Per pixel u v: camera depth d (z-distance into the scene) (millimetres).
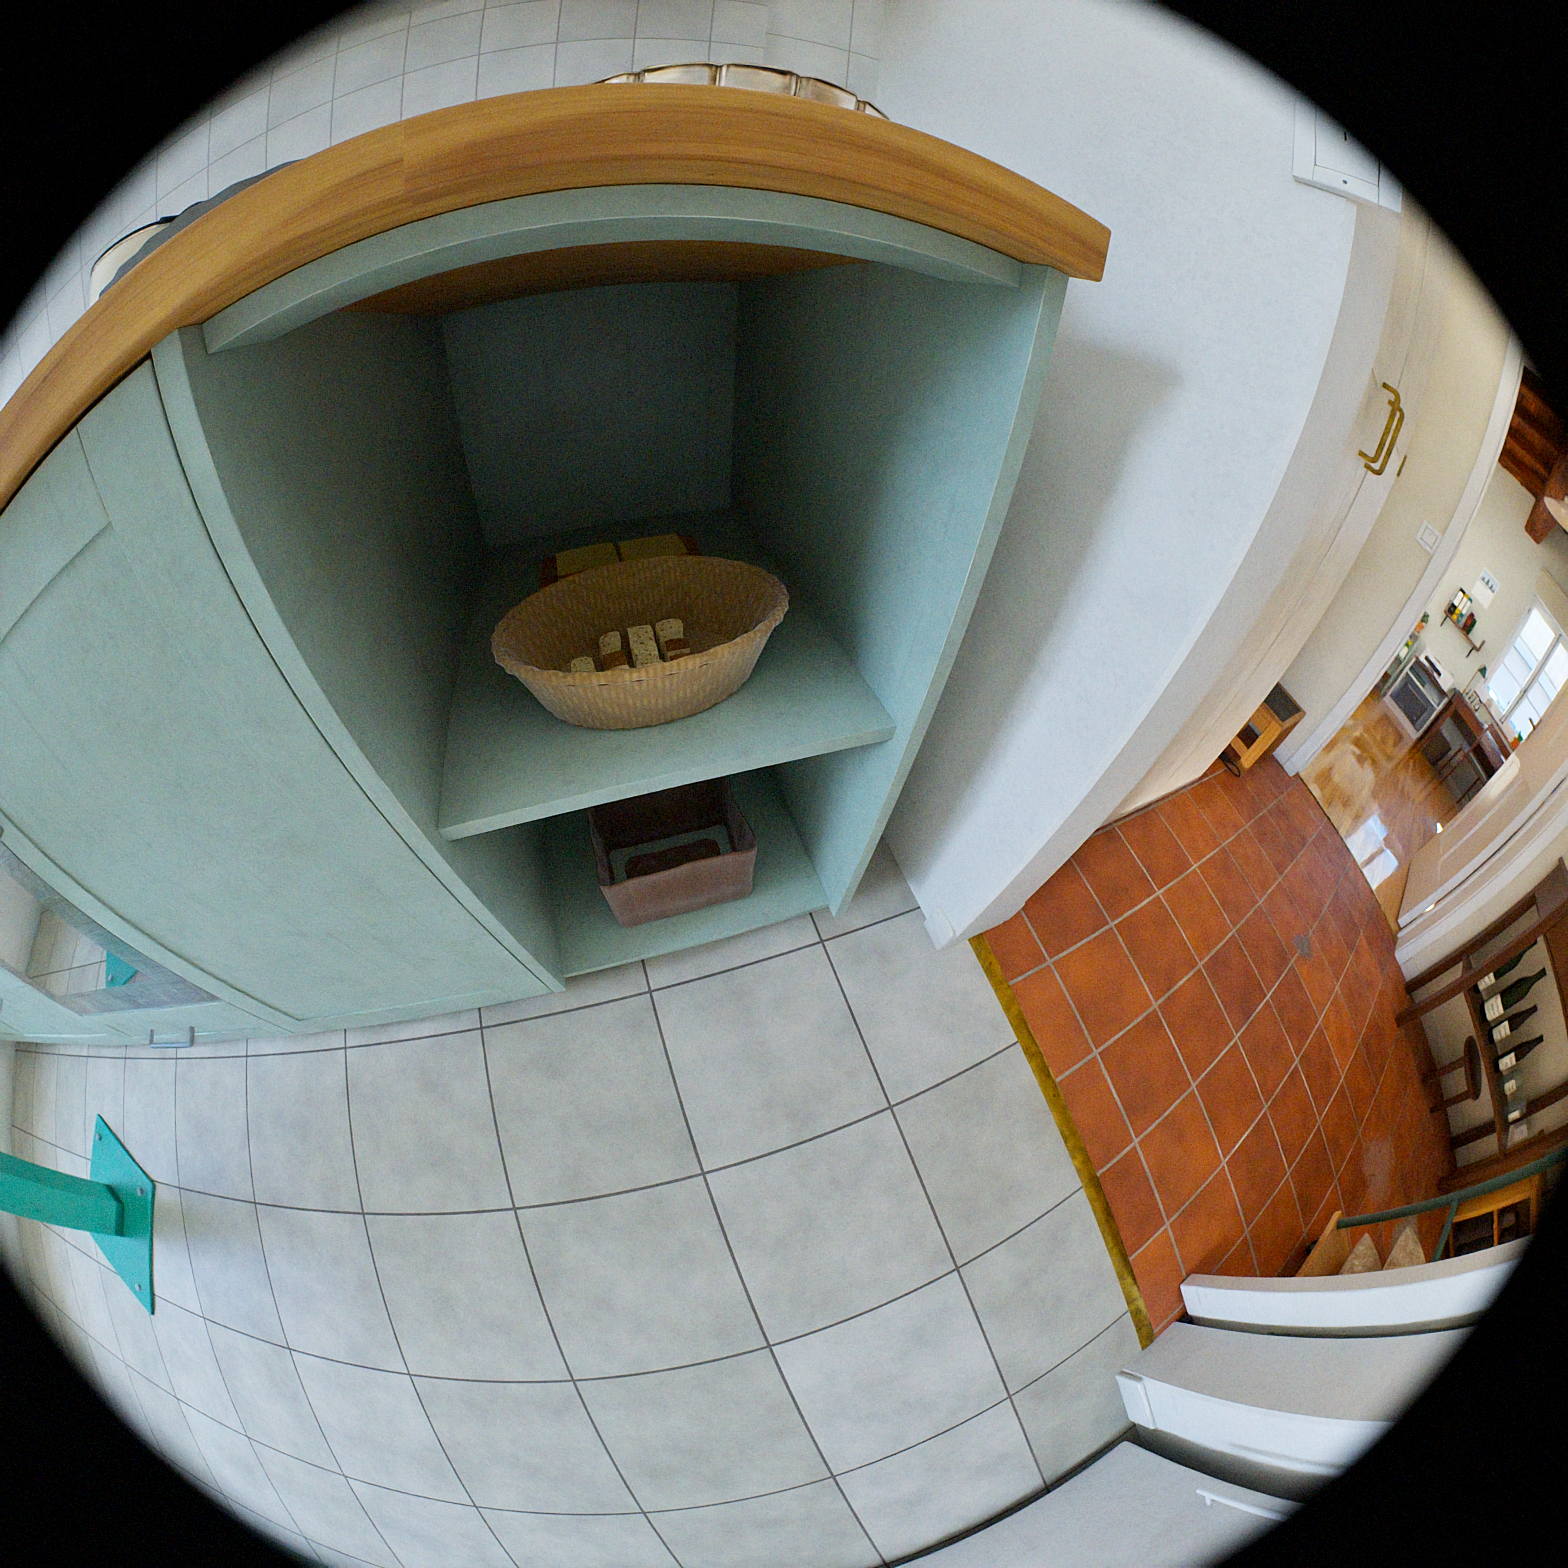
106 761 138
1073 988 772
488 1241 478
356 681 248
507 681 461
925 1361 392
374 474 263
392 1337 321
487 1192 527
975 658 583
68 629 75
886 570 394
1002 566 488
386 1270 399
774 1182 585
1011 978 788
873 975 791
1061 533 393
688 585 480
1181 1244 438
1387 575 602
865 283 260
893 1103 661
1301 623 579
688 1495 222
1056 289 142
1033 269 139
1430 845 845
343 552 228
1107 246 103
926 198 95
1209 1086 622
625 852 781
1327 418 122
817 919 849
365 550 260
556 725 426
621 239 140
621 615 486
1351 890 895
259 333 78
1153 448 259
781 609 410
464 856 401
